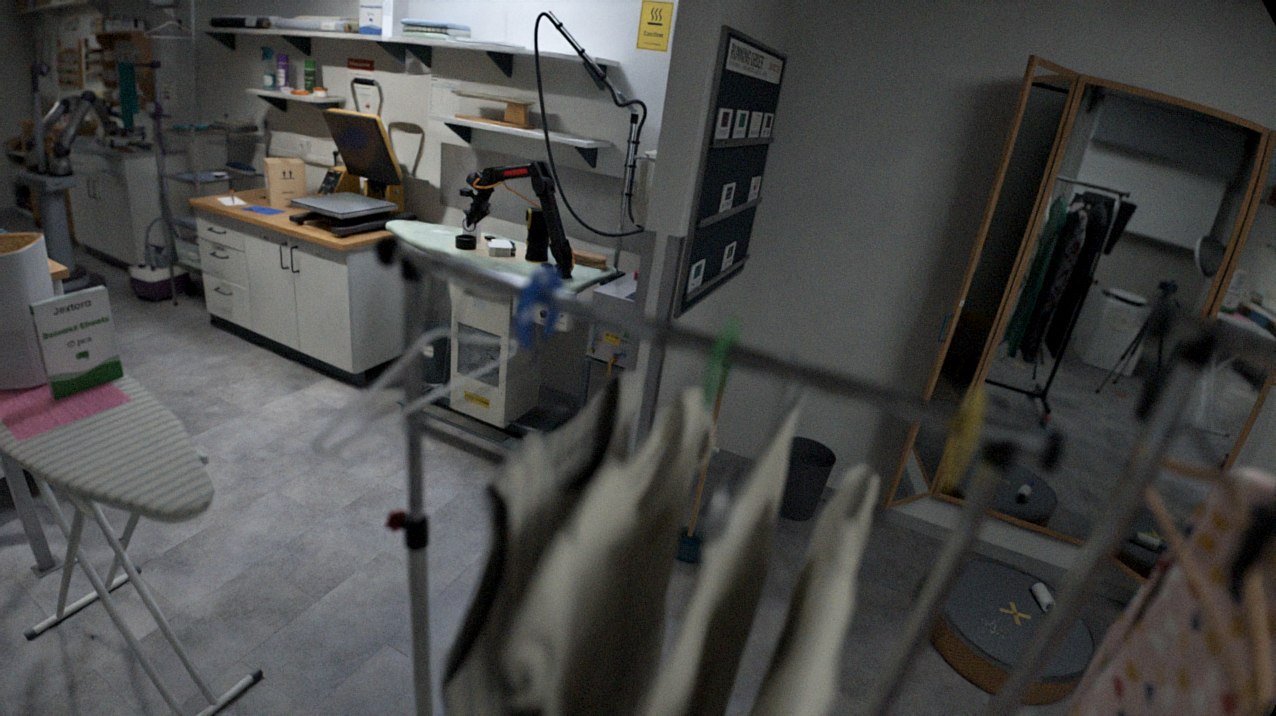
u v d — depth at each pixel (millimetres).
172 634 1549
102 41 4202
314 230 3051
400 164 3412
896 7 2184
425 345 3348
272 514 2328
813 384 603
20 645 1569
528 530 686
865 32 2258
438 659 1870
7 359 1252
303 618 1920
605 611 729
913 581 2483
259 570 2065
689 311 2214
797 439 2839
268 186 3361
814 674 490
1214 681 510
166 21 3579
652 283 1984
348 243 2922
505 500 685
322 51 3402
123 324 3572
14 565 1829
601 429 876
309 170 3739
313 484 2530
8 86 4903
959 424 555
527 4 2795
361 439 2874
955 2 2095
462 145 3196
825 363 2741
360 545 2259
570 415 3342
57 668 1548
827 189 2506
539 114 2951
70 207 4531
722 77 1780
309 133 3643
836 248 2566
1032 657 592
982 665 1971
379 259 790
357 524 2358
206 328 3685
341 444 716
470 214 2583
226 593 1948
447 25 2783
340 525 2337
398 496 2545
